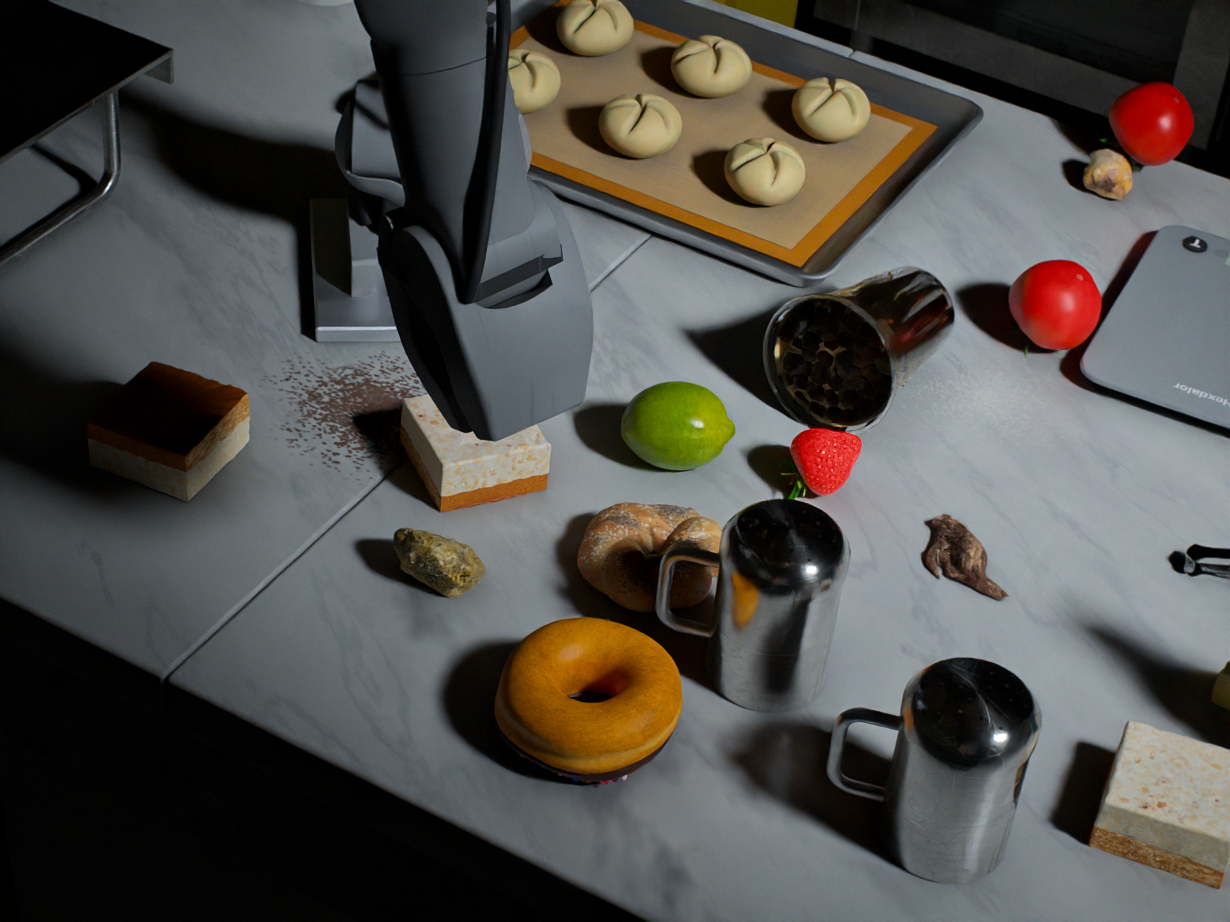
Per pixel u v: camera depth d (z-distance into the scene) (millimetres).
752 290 1749
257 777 1482
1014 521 1573
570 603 1479
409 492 1547
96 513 1509
